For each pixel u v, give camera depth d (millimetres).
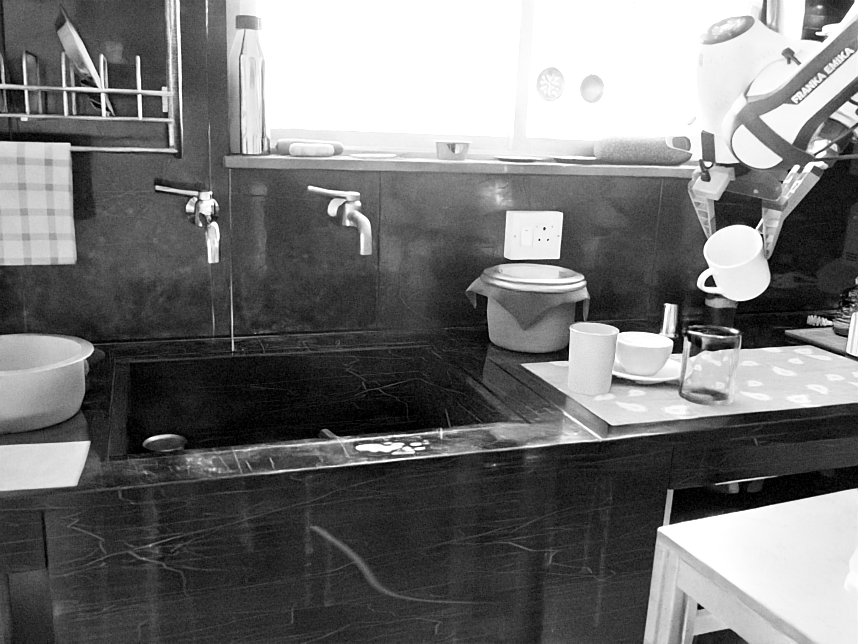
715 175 1090
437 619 1063
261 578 966
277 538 960
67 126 1313
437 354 1445
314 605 998
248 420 1424
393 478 991
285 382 1430
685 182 1722
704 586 876
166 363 1354
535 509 1072
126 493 885
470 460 1018
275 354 1412
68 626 902
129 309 1415
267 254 1470
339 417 1480
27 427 1016
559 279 1431
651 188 1699
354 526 990
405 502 1005
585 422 1137
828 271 1912
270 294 1490
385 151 1590
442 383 1399
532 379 1320
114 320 1411
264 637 986
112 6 1292
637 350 1299
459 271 1602
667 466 1128
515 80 1651
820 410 1227
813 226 1864
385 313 1572
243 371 1400
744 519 969
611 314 1742
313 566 985
